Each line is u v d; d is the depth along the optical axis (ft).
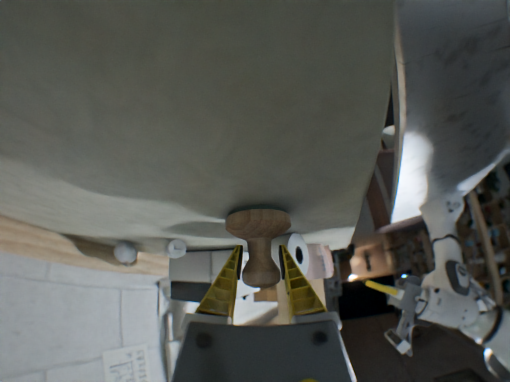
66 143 0.183
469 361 7.474
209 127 0.216
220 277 0.378
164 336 1.453
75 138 0.180
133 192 0.358
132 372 0.937
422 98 0.511
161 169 0.289
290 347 0.172
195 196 0.403
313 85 0.169
